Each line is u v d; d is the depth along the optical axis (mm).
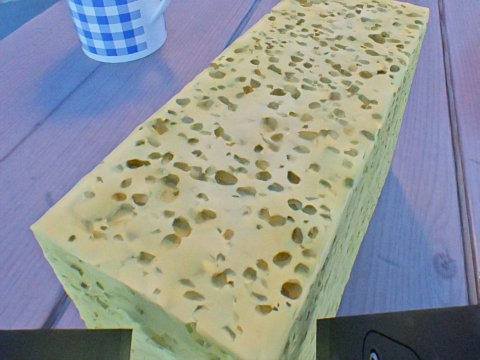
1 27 1724
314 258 103
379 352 81
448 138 303
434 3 471
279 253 104
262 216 114
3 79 332
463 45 404
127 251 103
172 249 106
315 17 199
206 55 371
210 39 391
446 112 326
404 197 261
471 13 457
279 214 112
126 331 100
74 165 268
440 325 66
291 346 97
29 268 215
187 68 354
